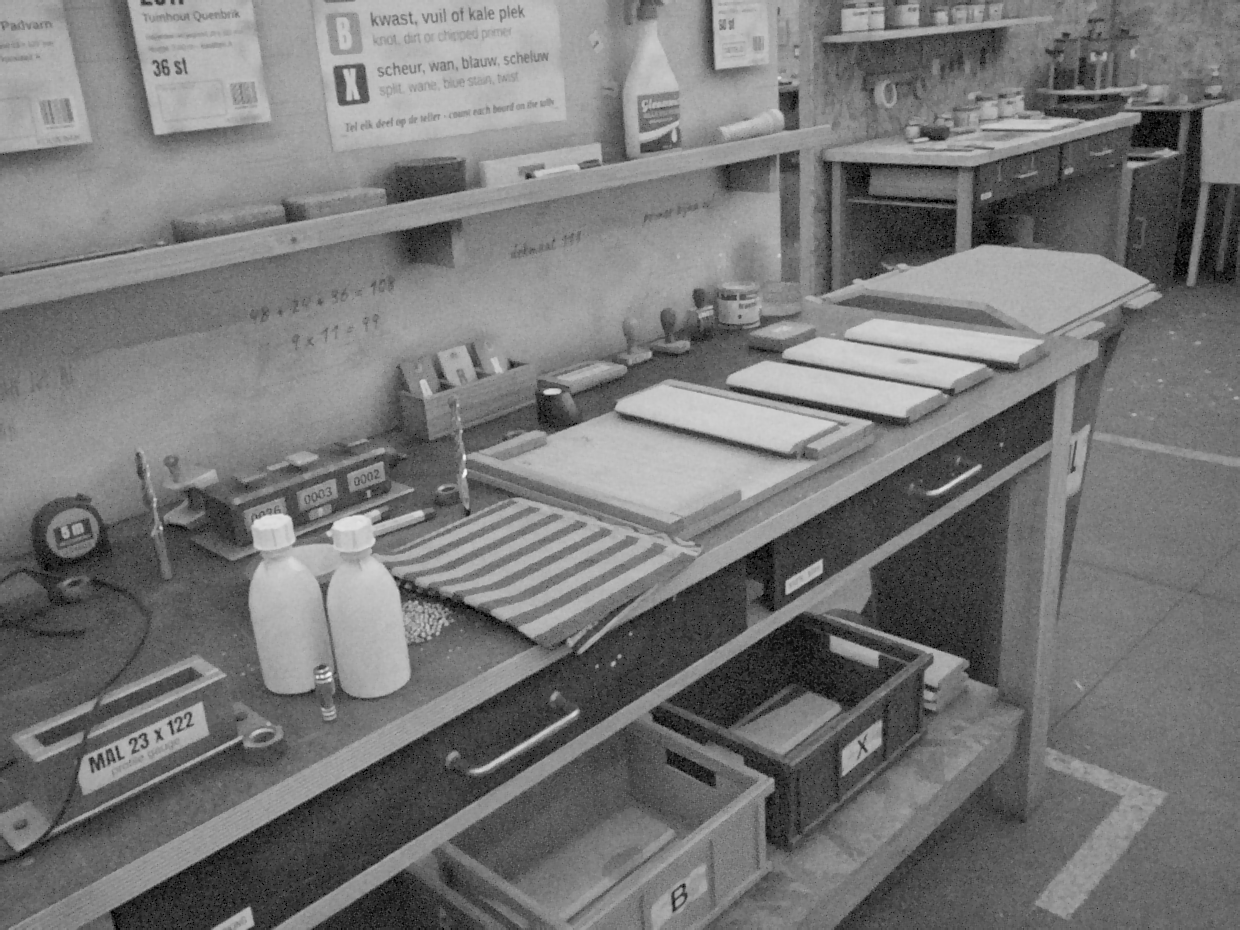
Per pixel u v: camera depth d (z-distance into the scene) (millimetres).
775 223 2228
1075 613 2861
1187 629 2758
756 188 2054
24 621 1179
